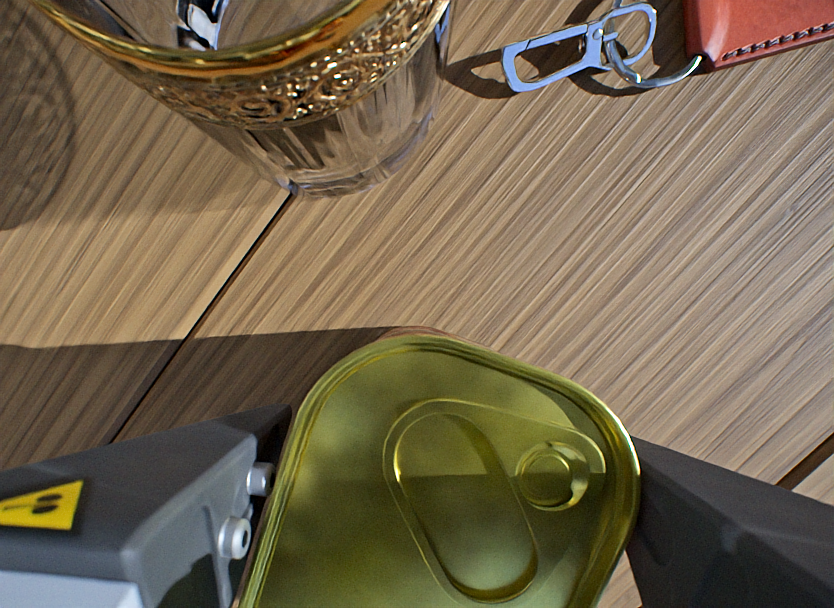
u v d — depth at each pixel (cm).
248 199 15.0
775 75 13.3
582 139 14.0
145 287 15.8
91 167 15.2
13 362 16.6
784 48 12.9
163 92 7.3
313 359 15.8
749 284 14.4
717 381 15.0
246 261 15.5
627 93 13.7
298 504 8.1
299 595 8.4
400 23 6.8
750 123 13.6
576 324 15.0
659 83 13.1
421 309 15.2
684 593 6.4
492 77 13.9
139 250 15.5
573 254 14.6
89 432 16.9
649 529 7.5
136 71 6.6
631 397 15.3
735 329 14.6
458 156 14.3
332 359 15.7
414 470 7.8
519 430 7.4
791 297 14.4
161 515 5.0
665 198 14.1
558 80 13.7
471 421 7.4
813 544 5.2
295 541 8.2
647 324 14.8
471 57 13.8
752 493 6.6
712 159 13.8
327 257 15.2
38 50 14.6
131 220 15.4
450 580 8.0
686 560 6.4
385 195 14.7
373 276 15.2
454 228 14.7
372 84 8.0
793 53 13.2
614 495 7.7
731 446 15.3
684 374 15.0
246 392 16.2
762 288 14.4
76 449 17.0
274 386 16.1
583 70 13.7
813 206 13.9
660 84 13.1
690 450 15.4
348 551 8.2
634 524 7.4
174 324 15.9
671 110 13.7
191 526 5.9
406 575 8.2
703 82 13.5
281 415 9.6
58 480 5.7
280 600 8.5
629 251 14.5
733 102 13.5
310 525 8.2
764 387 14.9
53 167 15.2
